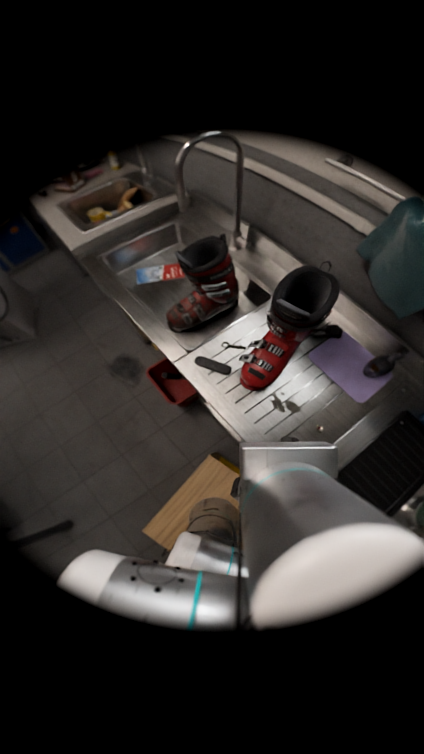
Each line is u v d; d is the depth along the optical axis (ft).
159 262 3.621
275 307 1.684
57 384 5.478
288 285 1.727
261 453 0.781
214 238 2.287
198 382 2.567
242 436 2.385
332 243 2.355
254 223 2.990
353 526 0.345
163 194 3.436
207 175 2.905
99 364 5.647
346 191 1.826
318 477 0.613
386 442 2.327
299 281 1.791
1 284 4.883
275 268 3.085
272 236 2.930
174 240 3.674
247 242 2.950
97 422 5.197
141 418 5.235
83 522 4.512
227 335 2.754
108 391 5.431
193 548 1.327
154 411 5.287
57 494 4.679
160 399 5.377
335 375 2.591
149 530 2.473
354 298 2.654
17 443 5.009
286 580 0.308
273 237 2.930
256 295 3.199
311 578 0.301
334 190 1.900
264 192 2.489
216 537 1.573
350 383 2.562
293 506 0.465
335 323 2.817
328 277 1.643
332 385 2.563
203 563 1.258
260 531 0.459
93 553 0.540
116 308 6.167
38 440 5.044
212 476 2.669
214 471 2.687
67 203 3.444
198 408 5.314
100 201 3.798
